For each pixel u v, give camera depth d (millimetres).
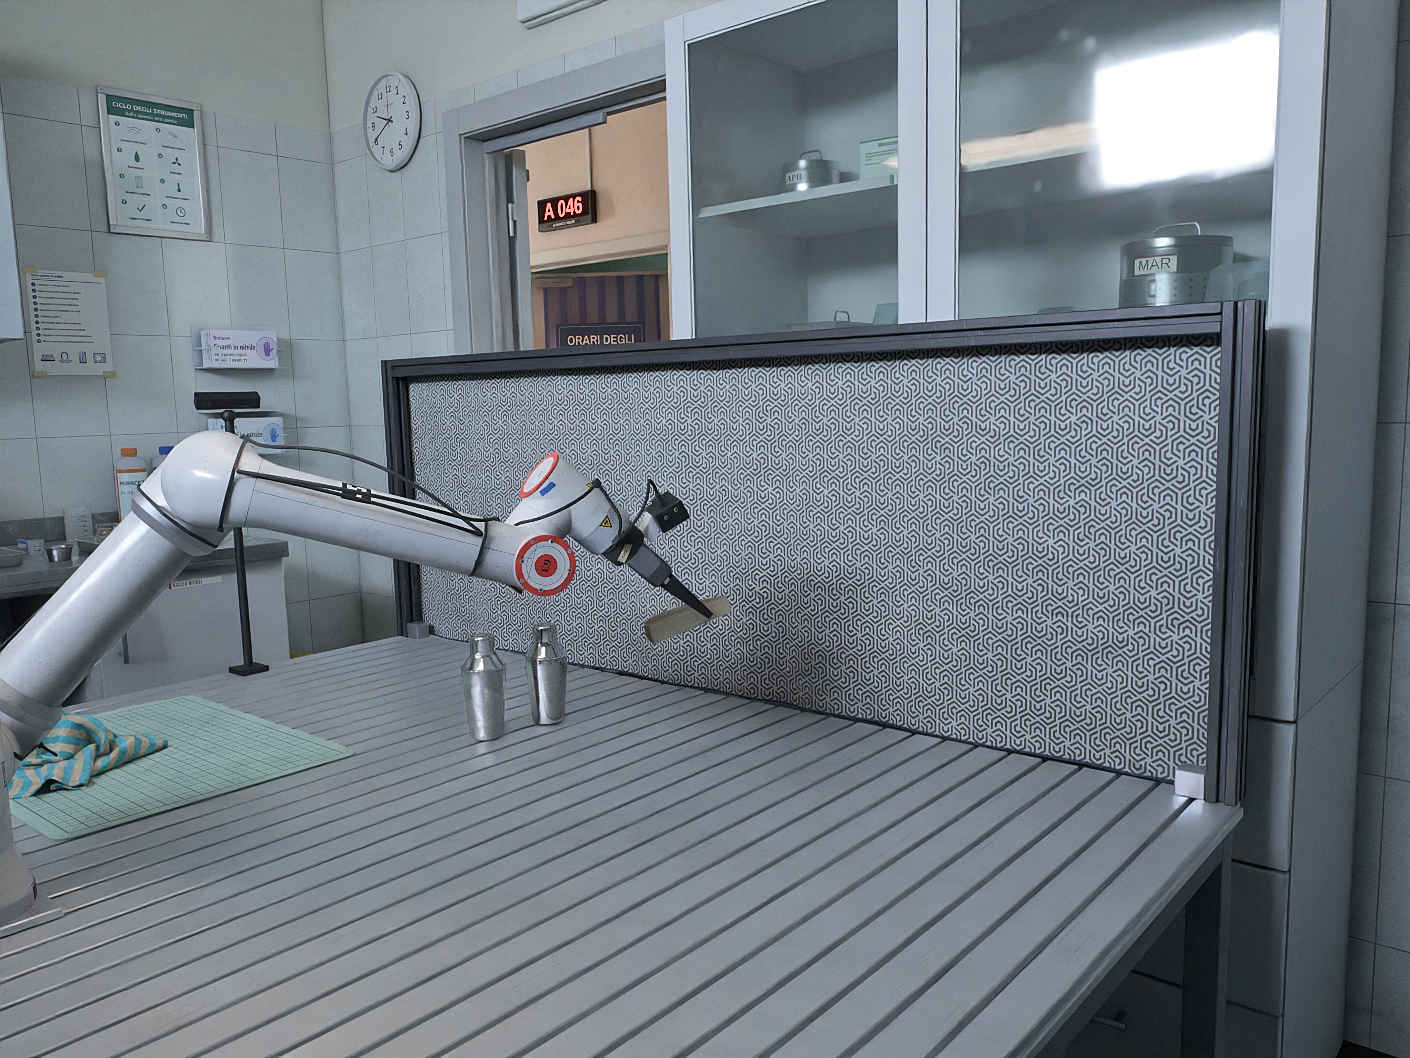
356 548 1316
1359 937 1908
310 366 3758
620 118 6185
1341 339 1570
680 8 2679
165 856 1372
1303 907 1631
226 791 1593
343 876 1309
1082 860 1296
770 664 1991
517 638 2439
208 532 1349
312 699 2094
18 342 3090
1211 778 1462
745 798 1522
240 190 3535
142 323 3337
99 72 3202
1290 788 1528
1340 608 1686
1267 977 1575
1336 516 1622
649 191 6102
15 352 3086
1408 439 1777
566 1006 1010
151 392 3370
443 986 1050
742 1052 932
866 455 1808
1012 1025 962
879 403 1781
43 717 1303
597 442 2209
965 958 1078
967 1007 992
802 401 1874
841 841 1368
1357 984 1919
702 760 1686
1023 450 1628
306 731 1888
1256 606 1532
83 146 3182
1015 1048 931
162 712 2020
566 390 2243
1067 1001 1020
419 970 1081
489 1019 992
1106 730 1600
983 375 1652
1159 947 1676
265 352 3554
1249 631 1441
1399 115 1736
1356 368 1657
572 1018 992
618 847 1366
